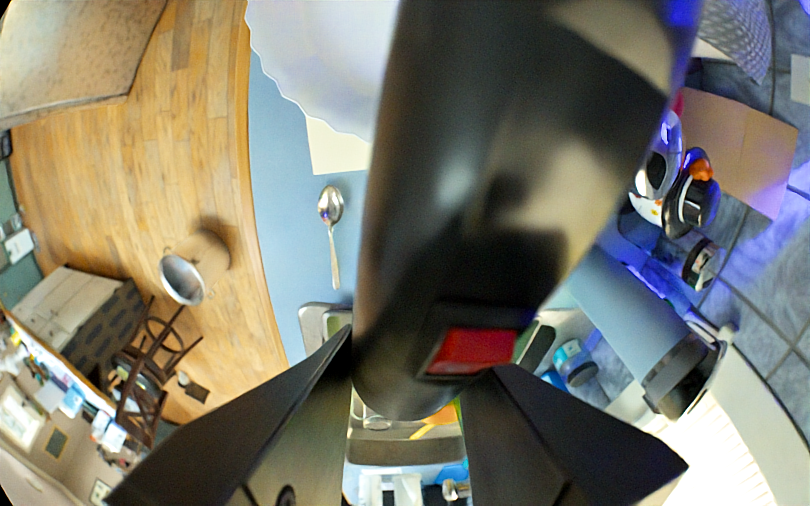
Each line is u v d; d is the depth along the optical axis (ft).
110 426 2.183
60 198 2.735
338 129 0.502
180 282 3.272
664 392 0.456
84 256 3.666
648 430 0.965
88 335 2.590
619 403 1.157
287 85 0.443
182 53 2.334
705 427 0.580
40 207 2.552
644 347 0.570
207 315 4.879
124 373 2.823
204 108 2.886
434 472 2.757
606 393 1.313
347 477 2.737
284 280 1.034
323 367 0.193
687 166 0.420
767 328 0.383
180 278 3.235
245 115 0.698
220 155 3.304
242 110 0.687
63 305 2.472
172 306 4.692
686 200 0.441
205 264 3.441
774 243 0.385
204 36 2.297
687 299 0.863
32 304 1.839
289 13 0.407
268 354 5.596
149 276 4.224
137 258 3.962
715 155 0.596
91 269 3.891
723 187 0.592
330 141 0.623
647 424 0.844
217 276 3.802
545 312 1.248
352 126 0.505
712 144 0.596
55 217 2.894
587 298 0.866
